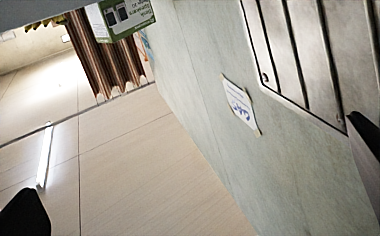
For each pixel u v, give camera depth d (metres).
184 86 1.425
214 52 0.865
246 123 0.819
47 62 6.877
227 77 0.837
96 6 0.931
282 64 0.533
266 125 0.705
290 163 0.657
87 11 0.975
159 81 2.194
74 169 2.880
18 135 3.861
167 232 1.977
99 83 2.269
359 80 0.377
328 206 0.569
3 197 2.778
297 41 0.469
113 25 0.949
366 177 0.066
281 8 0.477
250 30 0.600
